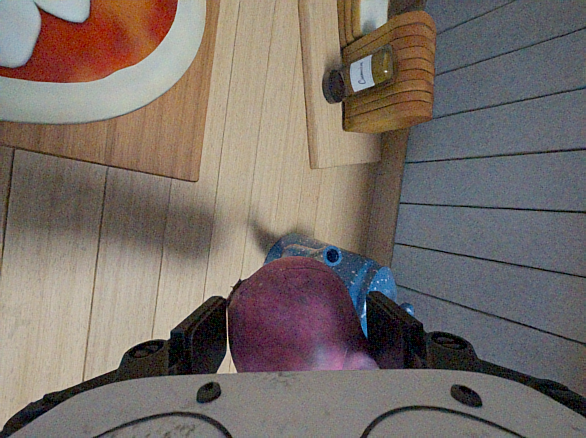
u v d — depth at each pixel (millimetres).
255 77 254
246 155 256
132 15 153
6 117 119
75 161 155
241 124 247
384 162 502
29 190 141
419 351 70
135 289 189
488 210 378
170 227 204
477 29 410
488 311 367
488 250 374
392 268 485
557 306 316
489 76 392
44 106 125
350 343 93
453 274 406
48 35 127
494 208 383
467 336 384
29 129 130
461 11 431
